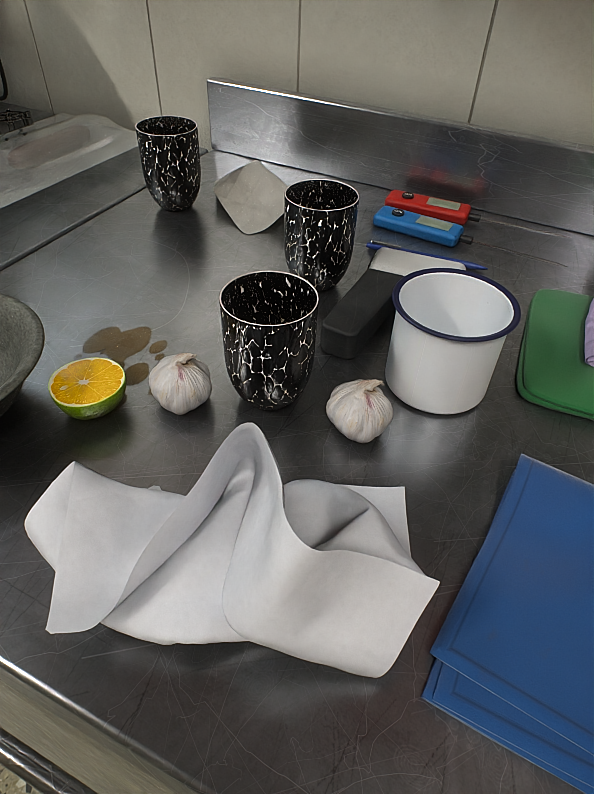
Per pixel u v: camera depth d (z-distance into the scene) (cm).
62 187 75.5
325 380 48.9
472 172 72.2
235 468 35.2
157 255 63.3
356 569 27.8
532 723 28.9
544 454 43.5
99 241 65.2
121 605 31.9
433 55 69.3
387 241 67.8
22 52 96.7
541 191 70.0
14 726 71.3
